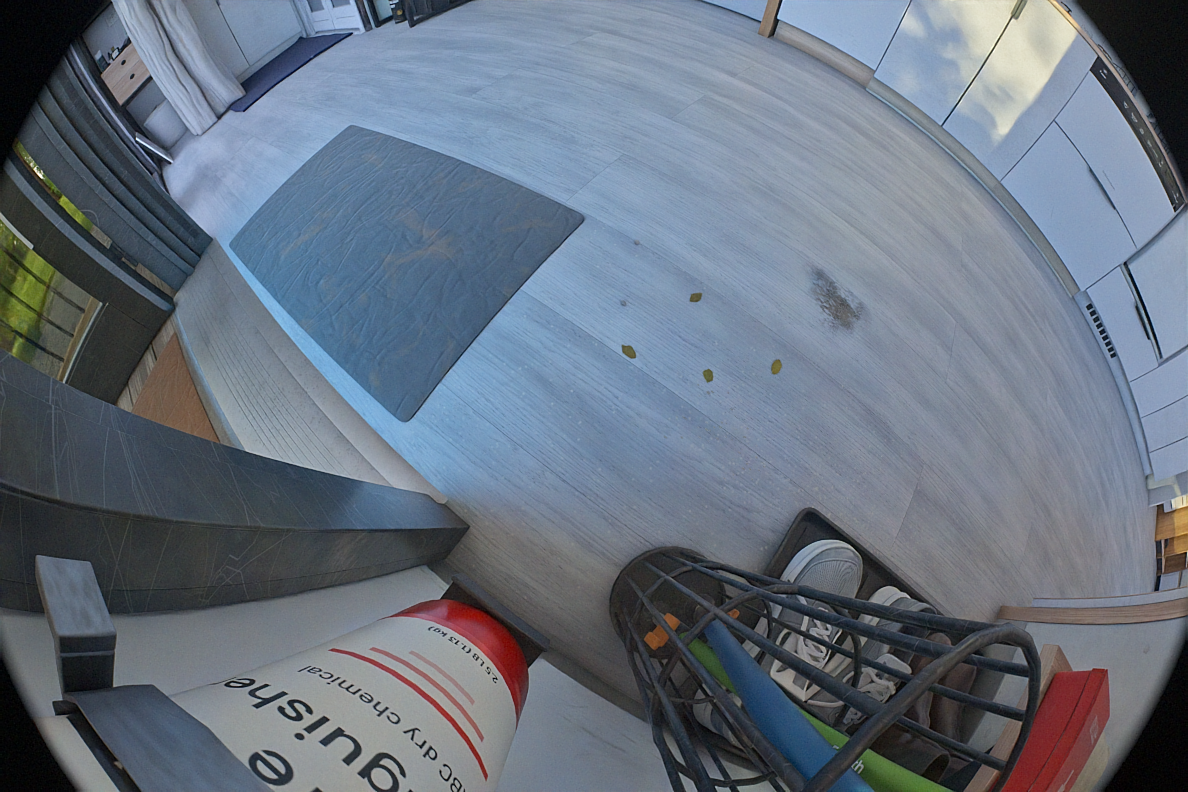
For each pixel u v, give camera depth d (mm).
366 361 542
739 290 586
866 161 714
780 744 86
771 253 609
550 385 540
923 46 534
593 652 450
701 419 531
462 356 550
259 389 530
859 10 583
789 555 480
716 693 122
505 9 934
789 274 599
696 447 521
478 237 601
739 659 181
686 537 490
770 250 611
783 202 646
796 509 499
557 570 478
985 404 547
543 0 961
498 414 529
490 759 87
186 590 96
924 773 242
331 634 187
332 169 667
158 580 79
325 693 61
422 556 382
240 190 683
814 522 489
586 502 501
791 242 619
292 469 220
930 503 498
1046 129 365
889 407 541
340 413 522
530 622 459
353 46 913
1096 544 438
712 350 558
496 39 838
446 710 86
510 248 594
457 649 124
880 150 738
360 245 601
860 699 67
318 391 530
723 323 570
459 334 554
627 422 528
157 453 95
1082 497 484
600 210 623
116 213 306
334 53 911
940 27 419
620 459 516
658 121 702
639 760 272
